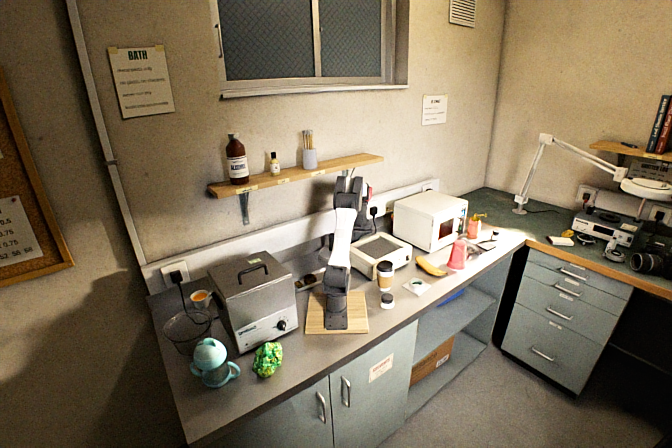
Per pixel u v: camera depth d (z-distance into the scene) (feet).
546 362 5.001
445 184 6.193
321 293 3.618
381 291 3.701
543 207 5.889
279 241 4.085
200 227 3.544
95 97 2.491
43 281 2.717
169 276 3.316
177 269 3.347
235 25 3.312
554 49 5.161
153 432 4.010
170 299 3.553
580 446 4.187
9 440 2.876
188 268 3.454
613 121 4.758
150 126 2.894
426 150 5.494
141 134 2.869
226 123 3.333
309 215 4.335
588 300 4.210
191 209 3.414
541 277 4.745
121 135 2.766
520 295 5.137
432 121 5.320
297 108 3.776
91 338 3.156
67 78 2.361
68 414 3.218
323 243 4.708
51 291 2.786
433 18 4.578
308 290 3.777
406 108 4.867
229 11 3.221
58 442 3.228
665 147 3.960
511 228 5.090
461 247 3.916
